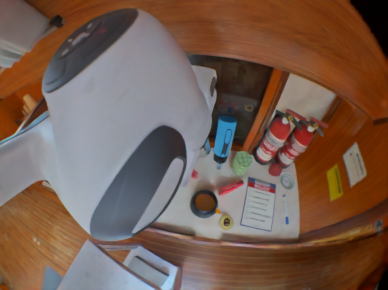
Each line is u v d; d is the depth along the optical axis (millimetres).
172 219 597
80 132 67
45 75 59
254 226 516
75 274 509
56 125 69
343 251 689
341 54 61
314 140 441
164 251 1303
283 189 562
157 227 590
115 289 470
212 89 187
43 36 149
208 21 144
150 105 77
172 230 575
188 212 601
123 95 63
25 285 1124
